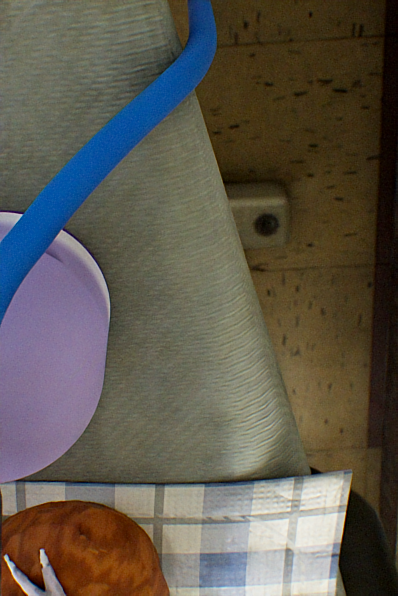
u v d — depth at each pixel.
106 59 0.175
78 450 0.215
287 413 0.229
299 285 1.199
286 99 1.087
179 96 0.172
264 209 1.076
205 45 0.187
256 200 1.074
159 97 0.167
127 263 0.193
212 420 0.211
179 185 0.189
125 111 0.163
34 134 0.181
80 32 0.172
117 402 0.209
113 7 0.172
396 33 1.052
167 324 0.200
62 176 0.150
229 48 1.060
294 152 1.117
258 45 1.058
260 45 1.058
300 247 1.174
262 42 1.057
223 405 0.210
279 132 1.105
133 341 0.202
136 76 0.177
